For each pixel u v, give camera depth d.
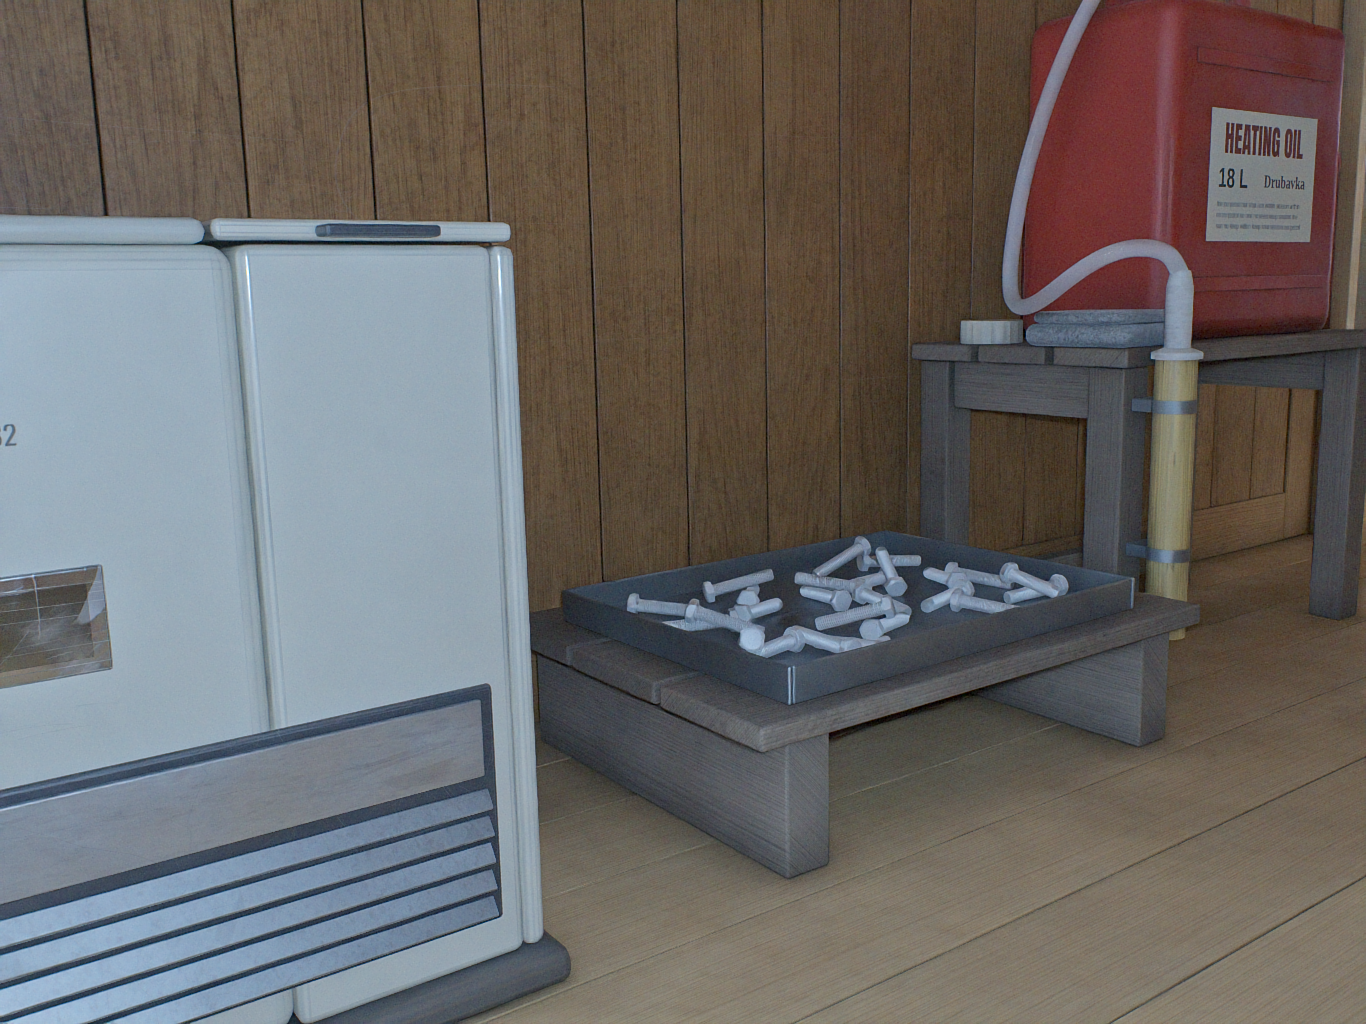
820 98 1.343
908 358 1.473
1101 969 0.767
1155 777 1.061
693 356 1.289
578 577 1.241
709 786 0.957
